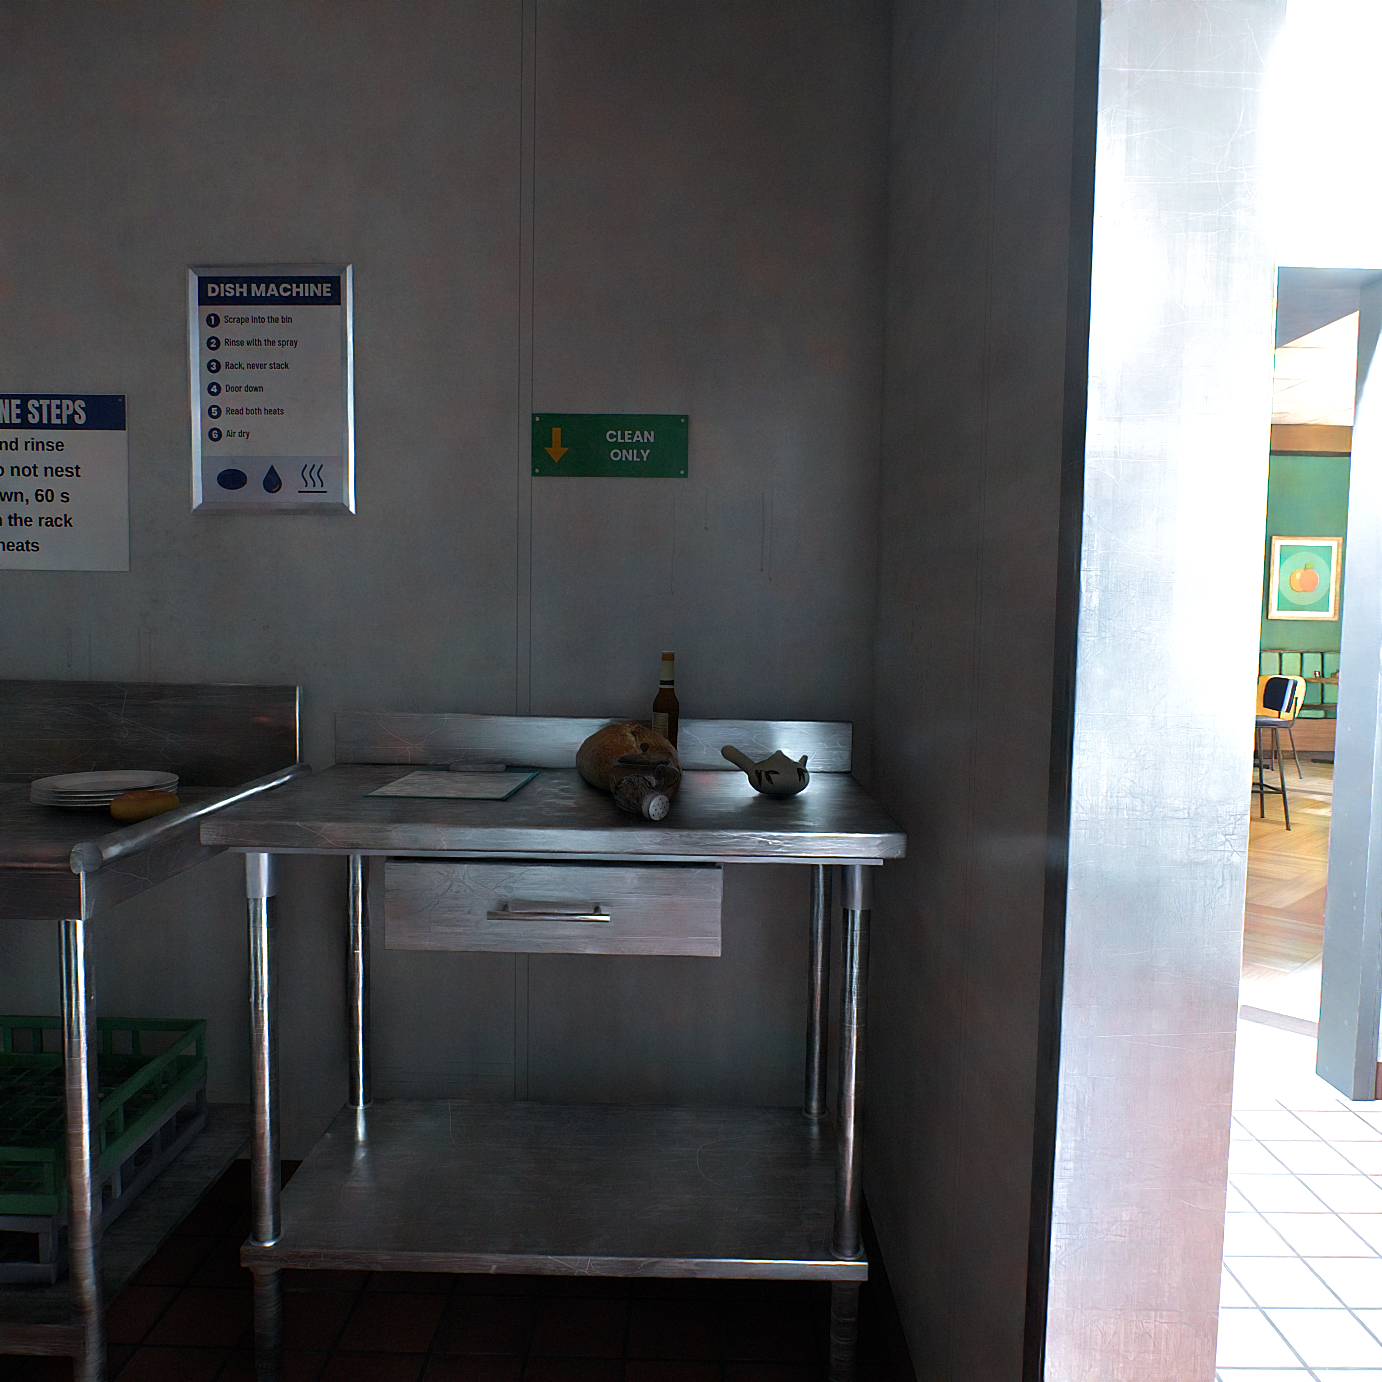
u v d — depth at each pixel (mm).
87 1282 1453
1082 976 982
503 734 2106
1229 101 928
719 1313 1898
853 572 2113
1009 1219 1149
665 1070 2185
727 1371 1751
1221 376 944
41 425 2100
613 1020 2178
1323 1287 1991
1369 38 2612
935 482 1587
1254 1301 1948
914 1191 1641
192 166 2069
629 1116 2078
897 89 1957
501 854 1568
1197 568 956
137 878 1504
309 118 2061
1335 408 5998
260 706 2109
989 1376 1210
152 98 2060
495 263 2078
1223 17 923
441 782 1880
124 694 2110
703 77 2051
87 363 2096
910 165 1820
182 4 2048
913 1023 1675
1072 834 973
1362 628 2780
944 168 1557
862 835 1533
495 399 2095
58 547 2116
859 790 1898
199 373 2091
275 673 2135
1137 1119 991
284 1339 1805
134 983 2180
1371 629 2742
